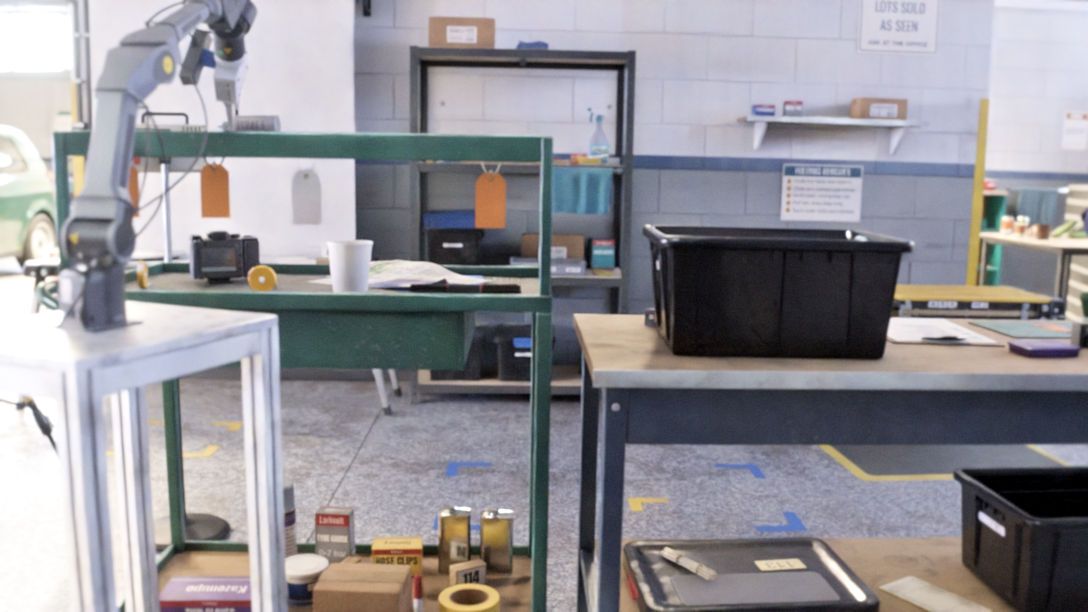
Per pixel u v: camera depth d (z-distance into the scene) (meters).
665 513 3.005
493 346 4.763
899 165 4.684
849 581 1.894
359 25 4.497
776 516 2.990
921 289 4.223
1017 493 2.067
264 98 4.330
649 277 4.733
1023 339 1.934
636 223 4.689
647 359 1.662
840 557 2.114
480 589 1.885
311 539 2.735
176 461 2.100
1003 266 7.538
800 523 2.928
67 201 1.567
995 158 7.398
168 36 1.382
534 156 1.579
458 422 4.036
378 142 1.567
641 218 4.686
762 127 4.485
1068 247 5.031
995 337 1.953
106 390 1.127
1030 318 3.996
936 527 2.905
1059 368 1.641
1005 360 1.706
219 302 1.595
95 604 1.128
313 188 1.612
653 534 2.828
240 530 2.787
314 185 1.611
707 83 4.592
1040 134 7.379
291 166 4.383
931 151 4.678
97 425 1.115
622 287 4.269
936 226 4.739
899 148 4.671
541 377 1.633
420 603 1.749
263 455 1.425
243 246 1.873
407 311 1.638
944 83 4.627
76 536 1.124
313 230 4.433
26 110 12.580
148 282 1.867
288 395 4.442
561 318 4.752
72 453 1.110
